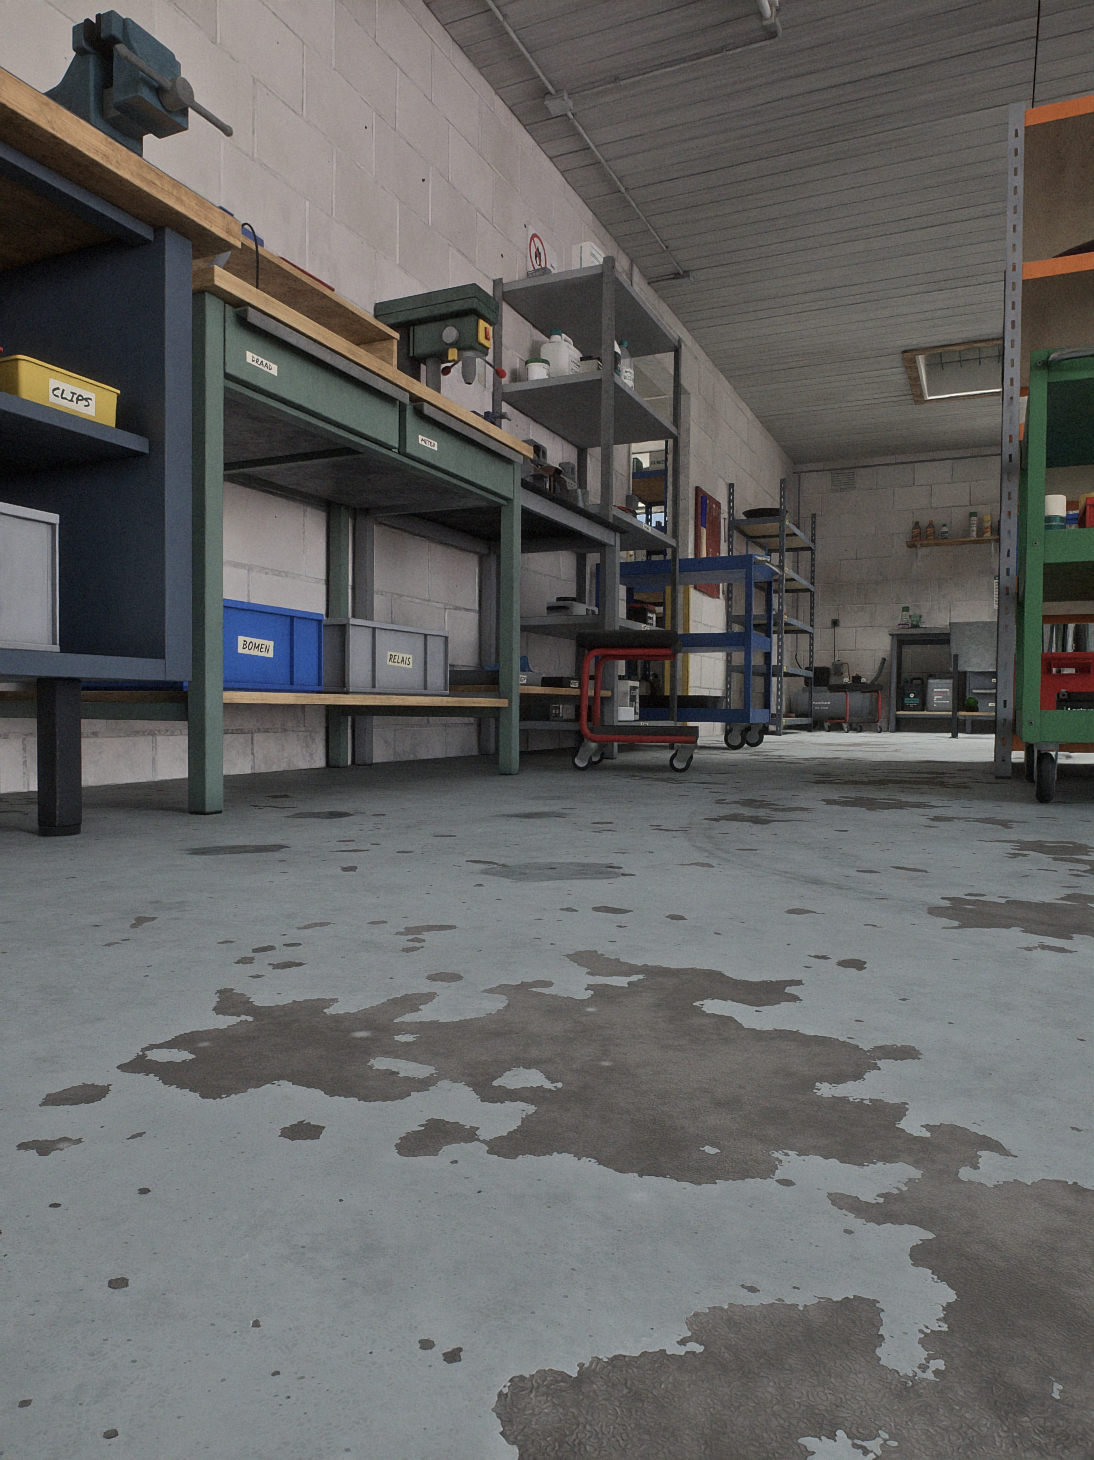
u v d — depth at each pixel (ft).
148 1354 0.848
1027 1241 1.044
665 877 3.306
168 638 4.410
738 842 4.198
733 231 15.238
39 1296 0.929
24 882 3.091
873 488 28.783
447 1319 0.903
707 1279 0.971
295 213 8.532
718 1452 0.742
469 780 7.629
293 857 3.663
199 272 4.903
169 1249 1.014
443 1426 0.767
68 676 3.941
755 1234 1.056
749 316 18.536
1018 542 7.992
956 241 15.462
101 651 4.573
